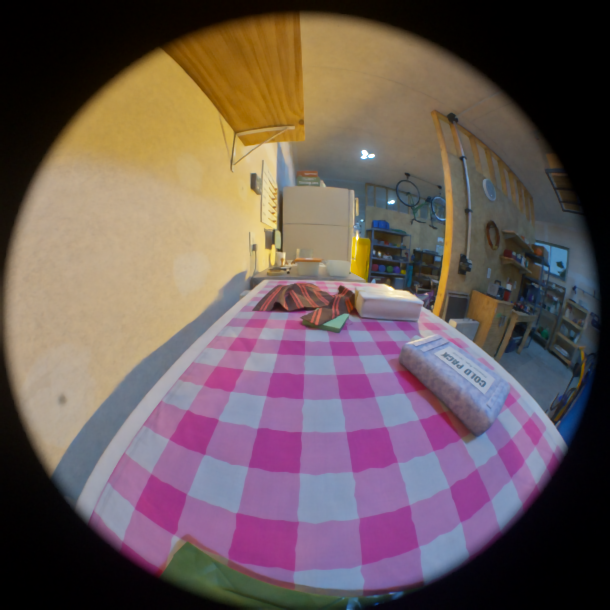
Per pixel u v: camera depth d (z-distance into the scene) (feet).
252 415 0.465
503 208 2.771
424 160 5.802
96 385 0.345
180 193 0.882
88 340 0.343
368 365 0.706
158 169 0.575
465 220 3.521
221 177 1.396
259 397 0.540
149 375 0.753
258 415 0.467
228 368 0.672
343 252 5.587
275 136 1.518
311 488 0.256
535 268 2.616
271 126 1.272
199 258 1.339
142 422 0.328
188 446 0.315
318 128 5.236
